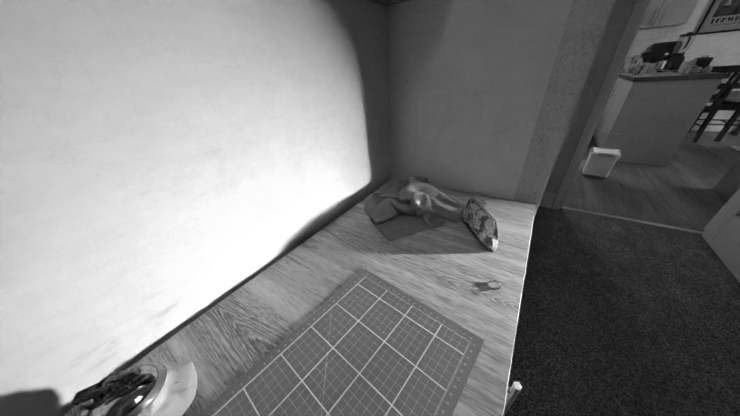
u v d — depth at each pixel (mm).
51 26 208
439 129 641
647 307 1186
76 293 261
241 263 420
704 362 963
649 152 2621
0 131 201
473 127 590
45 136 220
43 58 209
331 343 312
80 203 247
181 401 239
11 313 229
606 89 1510
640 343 1042
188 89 297
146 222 296
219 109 331
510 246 457
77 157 238
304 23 405
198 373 294
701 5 3120
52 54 212
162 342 346
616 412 847
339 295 380
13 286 226
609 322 1132
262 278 428
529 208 570
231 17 316
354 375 277
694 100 2285
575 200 2119
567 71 449
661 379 923
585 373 957
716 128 3513
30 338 243
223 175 358
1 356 231
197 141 319
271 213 446
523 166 569
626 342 1049
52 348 257
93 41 229
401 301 362
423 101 629
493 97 536
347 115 553
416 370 277
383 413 244
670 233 1651
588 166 2457
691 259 1436
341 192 606
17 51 198
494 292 367
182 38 281
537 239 1693
